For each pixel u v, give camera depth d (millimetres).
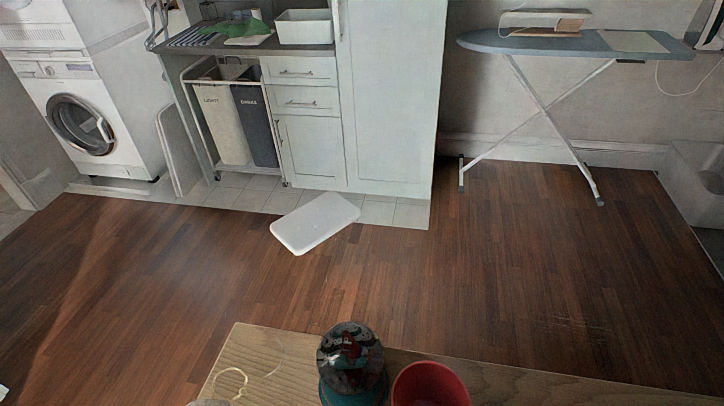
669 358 1480
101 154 2373
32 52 1998
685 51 1645
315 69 1837
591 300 1703
